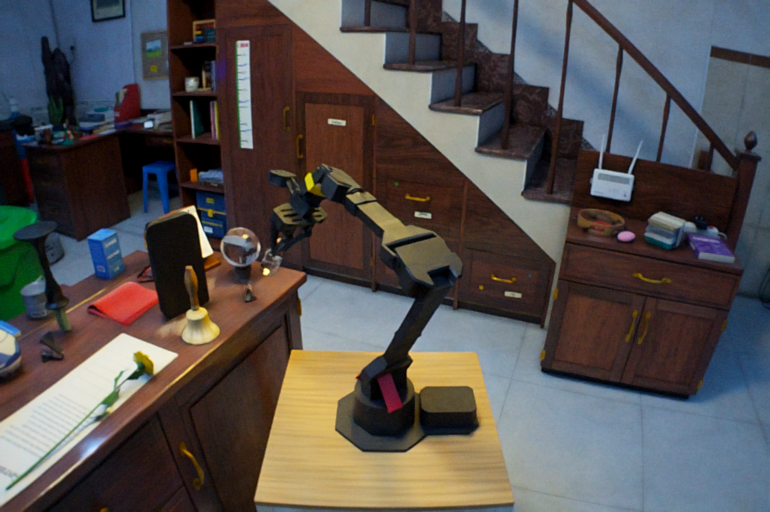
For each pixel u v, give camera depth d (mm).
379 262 2669
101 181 3288
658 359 1884
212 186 2935
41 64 4001
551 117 2896
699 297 1718
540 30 2716
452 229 2443
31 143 3031
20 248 1609
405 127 2316
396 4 2735
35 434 642
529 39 2761
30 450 612
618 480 1555
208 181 2929
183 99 2835
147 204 3954
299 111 2475
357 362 1165
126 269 1239
